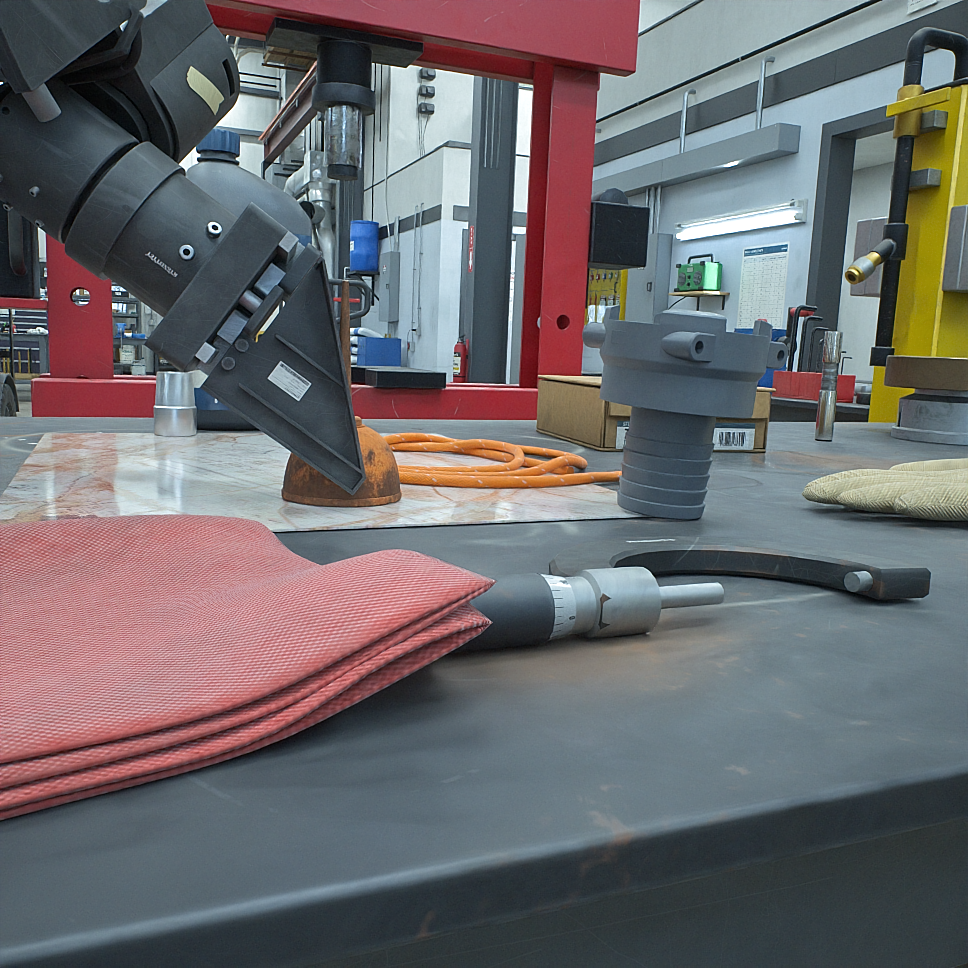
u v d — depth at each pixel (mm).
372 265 13244
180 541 280
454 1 1304
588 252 1487
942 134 1125
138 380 1237
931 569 334
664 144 6440
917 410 876
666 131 6392
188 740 157
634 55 1425
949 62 4236
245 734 162
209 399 702
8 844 133
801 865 215
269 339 380
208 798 148
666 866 147
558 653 226
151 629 210
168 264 371
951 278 1115
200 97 408
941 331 1142
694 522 408
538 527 382
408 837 139
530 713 188
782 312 5333
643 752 172
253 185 696
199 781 154
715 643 238
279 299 400
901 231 1138
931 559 351
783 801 156
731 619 261
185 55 400
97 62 363
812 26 4992
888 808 165
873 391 1236
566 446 703
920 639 249
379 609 185
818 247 5028
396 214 12603
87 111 366
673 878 148
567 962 193
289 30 1256
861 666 225
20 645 200
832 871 219
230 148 691
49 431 661
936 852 233
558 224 1459
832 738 182
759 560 308
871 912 227
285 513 382
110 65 378
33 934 113
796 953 219
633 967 200
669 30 6353
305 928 124
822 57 4975
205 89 409
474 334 9056
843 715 194
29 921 116
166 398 643
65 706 163
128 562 266
